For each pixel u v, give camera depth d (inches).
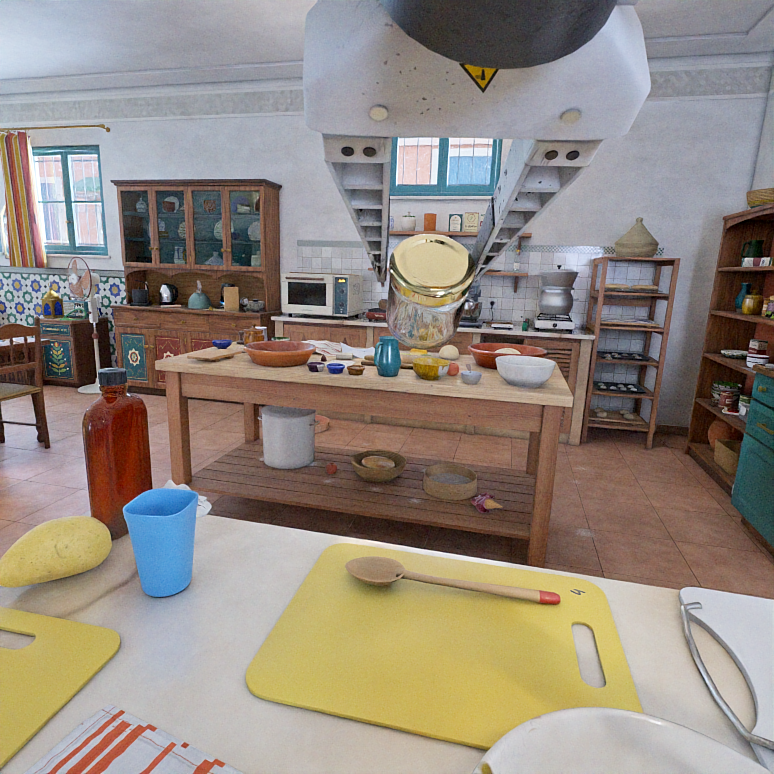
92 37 153.12
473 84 5.52
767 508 96.22
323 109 5.90
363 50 5.14
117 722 15.13
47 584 21.62
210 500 111.82
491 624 19.86
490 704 16.16
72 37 153.60
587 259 167.09
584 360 151.17
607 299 167.12
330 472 107.87
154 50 160.91
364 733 15.19
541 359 87.79
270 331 188.13
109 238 208.34
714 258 158.51
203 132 189.68
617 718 12.10
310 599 20.98
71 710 15.62
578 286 169.42
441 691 16.60
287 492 99.04
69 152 207.19
